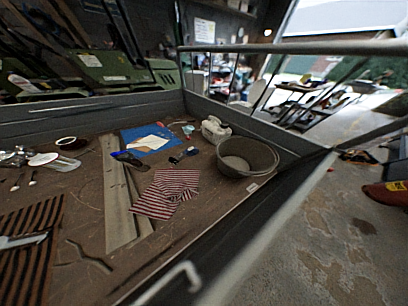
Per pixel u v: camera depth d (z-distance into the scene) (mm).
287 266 648
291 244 727
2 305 263
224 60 3915
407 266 671
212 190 514
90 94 1629
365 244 744
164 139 798
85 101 653
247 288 579
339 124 2209
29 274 300
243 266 150
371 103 3570
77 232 374
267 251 695
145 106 871
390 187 906
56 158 493
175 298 157
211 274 158
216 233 304
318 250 709
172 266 277
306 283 601
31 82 1145
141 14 2184
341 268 652
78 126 738
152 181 536
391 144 1723
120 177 504
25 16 1646
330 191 1041
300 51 287
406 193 826
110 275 306
